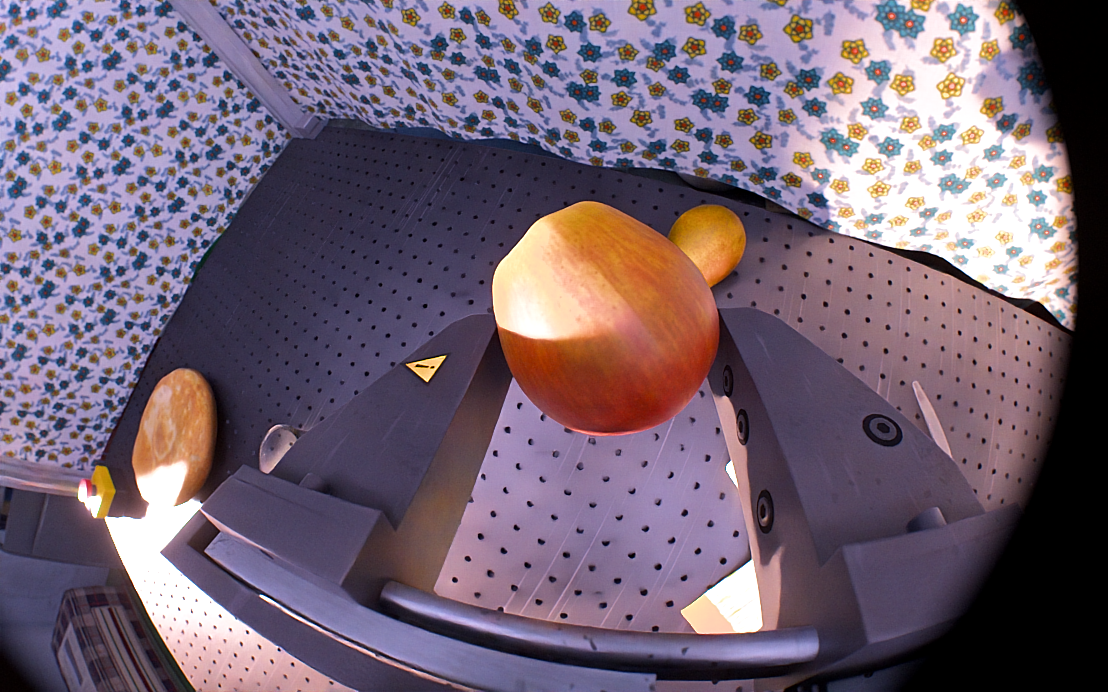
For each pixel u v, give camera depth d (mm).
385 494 58
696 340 73
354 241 509
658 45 267
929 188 187
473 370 88
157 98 477
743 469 62
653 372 70
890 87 159
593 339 74
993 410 147
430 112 526
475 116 481
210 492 401
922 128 158
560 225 84
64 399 440
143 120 473
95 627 485
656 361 70
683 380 72
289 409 420
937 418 180
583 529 276
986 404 154
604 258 77
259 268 561
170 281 592
